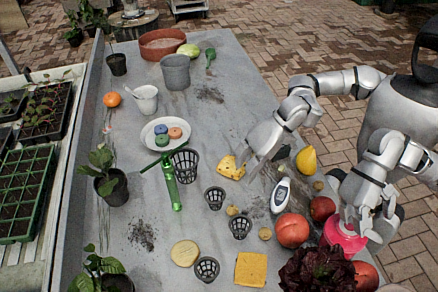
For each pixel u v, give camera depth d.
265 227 0.699
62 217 0.647
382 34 3.576
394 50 3.250
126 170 0.878
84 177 0.830
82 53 3.330
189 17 3.999
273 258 0.674
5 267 0.798
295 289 0.491
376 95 0.709
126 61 1.364
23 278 0.775
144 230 0.734
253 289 0.624
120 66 1.230
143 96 1.075
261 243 0.703
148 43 1.453
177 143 0.951
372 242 0.951
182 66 1.089
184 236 0.721
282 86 2.693
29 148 1.073
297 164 0.832
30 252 0.828
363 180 0.477
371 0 4.315
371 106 0.731
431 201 1.750
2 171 1.001
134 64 1.339
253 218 0.752
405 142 0.466
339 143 2.149
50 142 1.183
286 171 0.861
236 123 1.018
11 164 1.025
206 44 1.462
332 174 1.022
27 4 4.972
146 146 0.921
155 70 1.291
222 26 3.724
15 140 1.109
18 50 3.526
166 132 0.977
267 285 0.629
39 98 1.330
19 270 0.792
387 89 0.688
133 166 0.889
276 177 0.846
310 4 4.361
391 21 3.917
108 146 0.954
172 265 0.668
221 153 0.919
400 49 3.274
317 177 0.841
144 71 1.289
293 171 0.860
